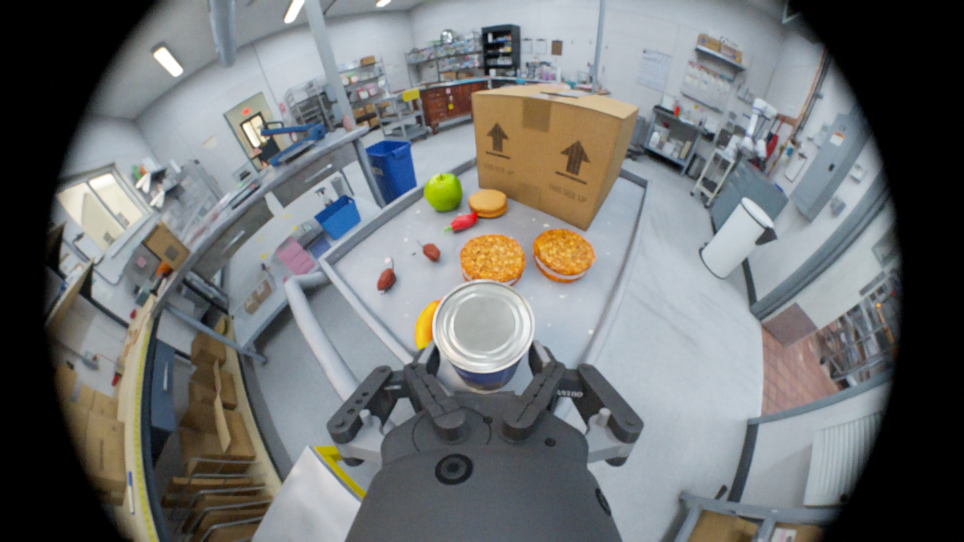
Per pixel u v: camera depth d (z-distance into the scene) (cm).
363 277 34.0
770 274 79.4
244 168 75.9
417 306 30.0
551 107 23.5
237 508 28.2
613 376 95.4
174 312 46.6
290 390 100.9
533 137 29.2
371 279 33.6
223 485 34.4
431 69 395.8
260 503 41.8
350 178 257.2
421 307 29.9
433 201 38.3
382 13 232.2
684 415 74.6
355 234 37.3
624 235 35.2
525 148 31.8
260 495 47.5
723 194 134.8
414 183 162.6
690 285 119.6
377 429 7.9
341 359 20.5
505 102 27.0
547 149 29.4
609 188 38.6
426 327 25.4
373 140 367.1
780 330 70.1
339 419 7.2
